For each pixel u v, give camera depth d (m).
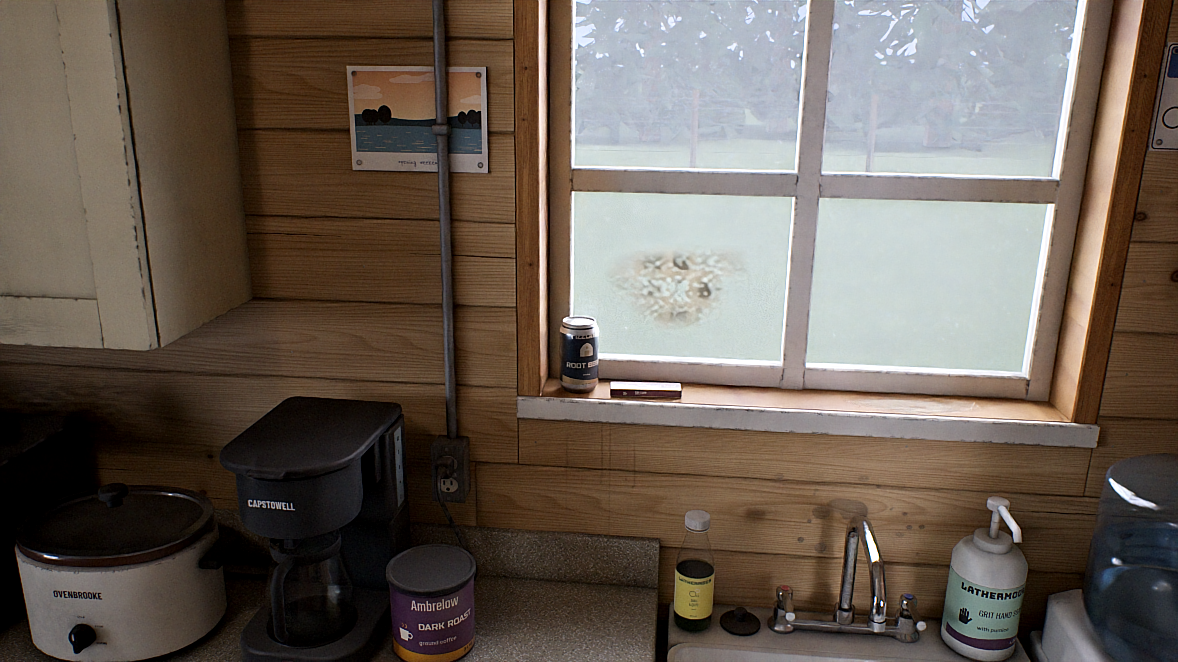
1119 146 1.305
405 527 1.503
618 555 1.563
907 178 1.441
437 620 1.339
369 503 1.431
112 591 1.300
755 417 1.470
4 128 1.182
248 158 1.459
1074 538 1.478
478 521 1.596
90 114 1.155
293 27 1.391
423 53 1.380
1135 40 1.268
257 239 1.496
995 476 1.464
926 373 1.527
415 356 1.522
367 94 1.402
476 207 1.438
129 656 1.334
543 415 1.512
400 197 1.448
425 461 1.577
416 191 1.442
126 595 1.307
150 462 1.641
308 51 1.399
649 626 1.467
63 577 1.294
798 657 1.449
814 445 1.484
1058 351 1.485
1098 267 1.356
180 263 1.299
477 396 1.529
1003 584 1.388
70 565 1.292
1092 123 1.384
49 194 1.201
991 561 1.394
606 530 1.572
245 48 1.409
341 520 1.290
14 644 1.403
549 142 1.489
